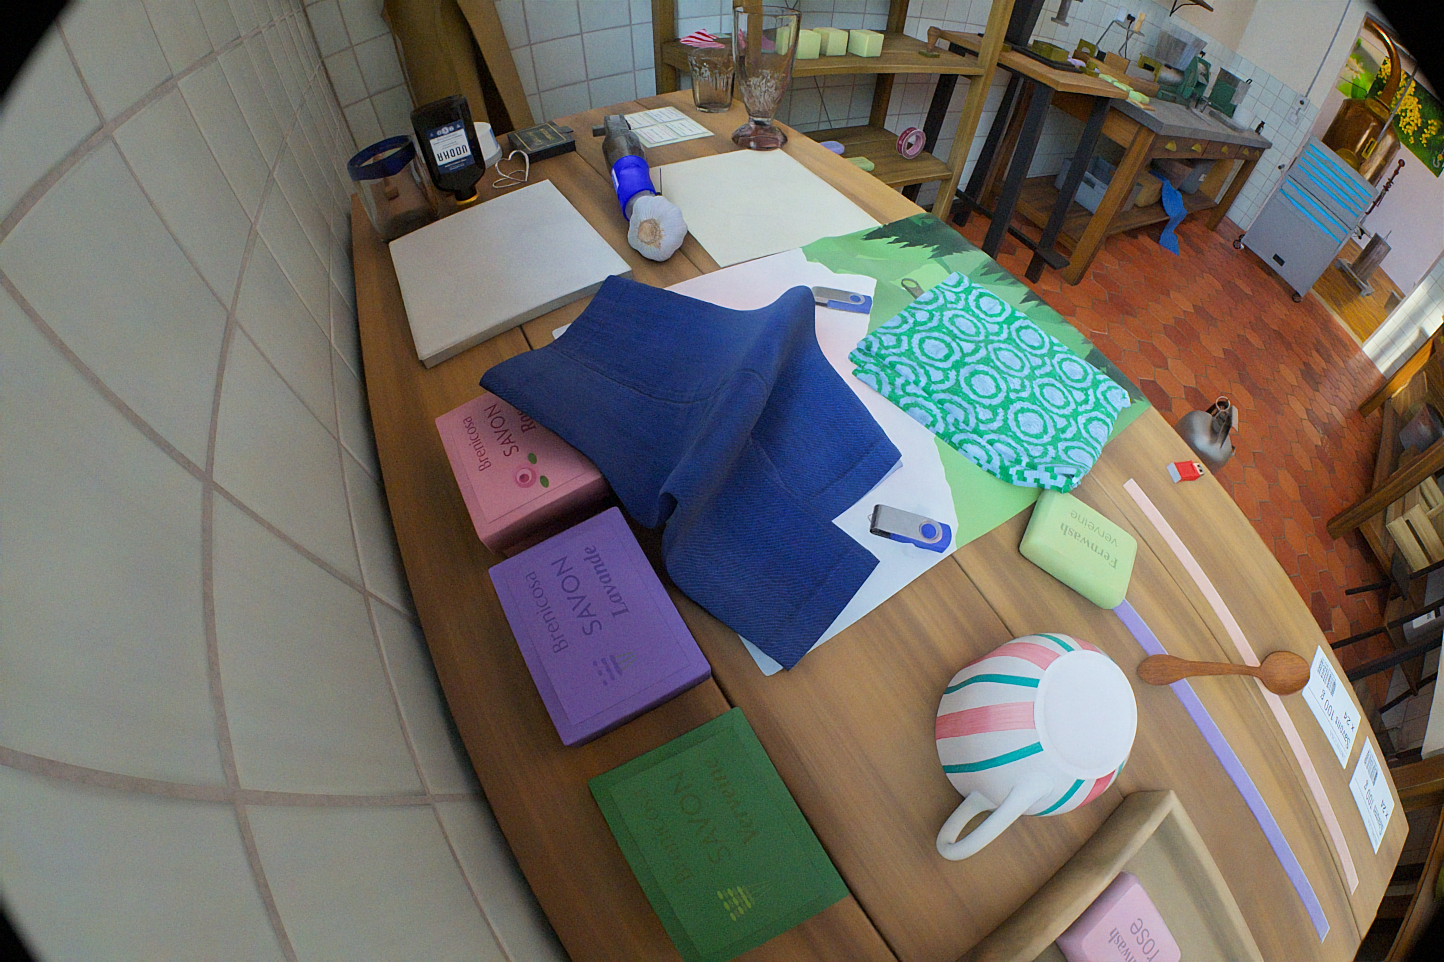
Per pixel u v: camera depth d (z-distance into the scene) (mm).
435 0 623
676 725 268
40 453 67
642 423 353
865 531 326
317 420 293
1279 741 240
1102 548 295
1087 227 1678
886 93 1399
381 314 434
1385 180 2819
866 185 553
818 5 1086
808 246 476
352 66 713
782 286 443
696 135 615
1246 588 303
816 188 542
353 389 395
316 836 124
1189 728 255
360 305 444
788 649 279
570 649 245
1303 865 187
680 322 409
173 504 127
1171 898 195
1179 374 1673
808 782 254
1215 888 172
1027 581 310
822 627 288
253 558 168
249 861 90
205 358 172
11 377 57
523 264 444
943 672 282
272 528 194
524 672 280
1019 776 197
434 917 155
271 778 120
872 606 302
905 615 300
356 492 318
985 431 349
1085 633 292
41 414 69
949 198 1450
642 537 323
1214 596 300
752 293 437
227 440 176
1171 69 1310
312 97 523
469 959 154
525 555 270
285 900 94
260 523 185
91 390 93
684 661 244
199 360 166
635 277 449
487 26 719
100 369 98
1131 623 293
